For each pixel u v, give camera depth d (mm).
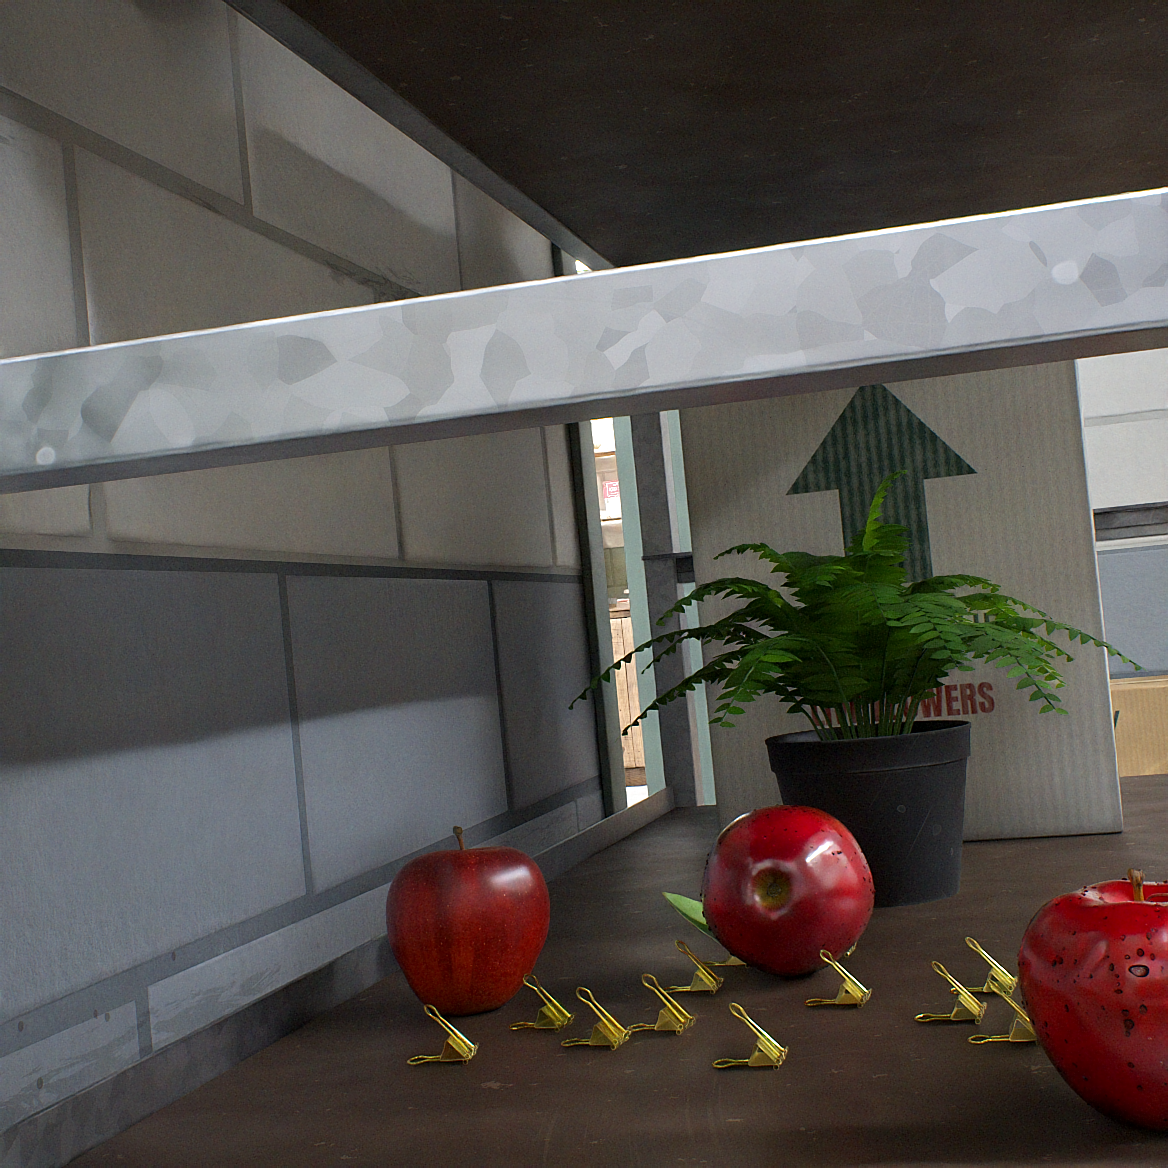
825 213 1425
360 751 1107
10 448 355
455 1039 711
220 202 990
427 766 1224
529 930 789
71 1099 623
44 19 821
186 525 907
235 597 957
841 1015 729
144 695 849
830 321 314
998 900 972
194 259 946
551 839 1502
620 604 8549
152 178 913
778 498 1258
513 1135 597
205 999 878
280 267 1058
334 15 887
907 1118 573
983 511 1216
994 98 1143
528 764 1458
